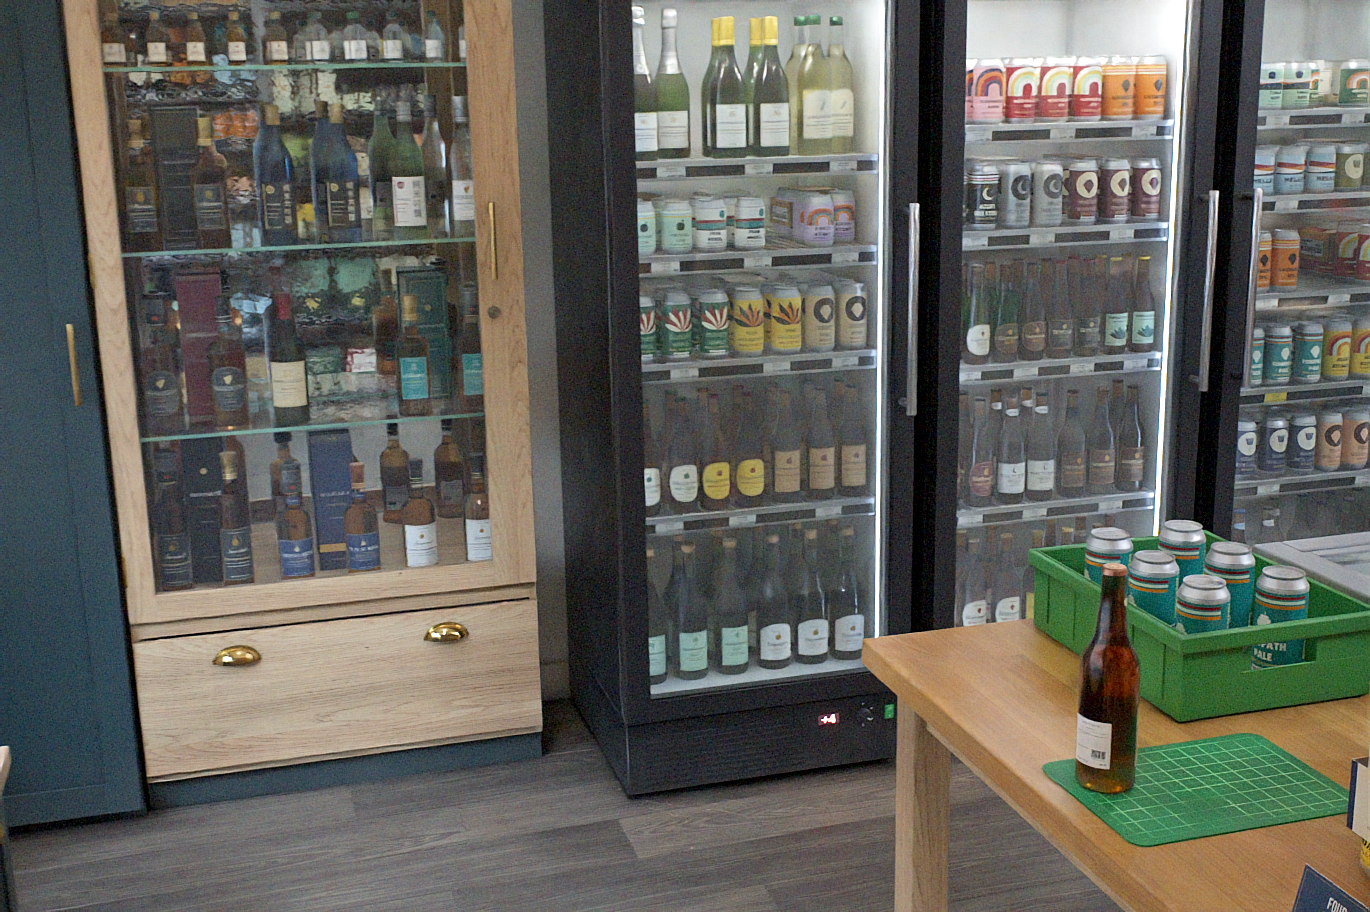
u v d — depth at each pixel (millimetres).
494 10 3367
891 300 3465
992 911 3099
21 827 3492
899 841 2342
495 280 3495
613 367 3346
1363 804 1593
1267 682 2014
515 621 3687
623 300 3286
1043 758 1900
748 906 3134
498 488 3601
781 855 3335
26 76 3121
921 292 3578
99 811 3483
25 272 3206
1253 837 1697
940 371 3530
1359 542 2463
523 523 3636
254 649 3524
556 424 4041
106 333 3288
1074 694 2092
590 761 3808
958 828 3440
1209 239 3588
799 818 3499
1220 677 1991
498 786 3683
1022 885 3195
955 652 2250
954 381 3545
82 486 3322
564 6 3514
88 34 3154
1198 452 3863
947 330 3512
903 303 3468
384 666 3621
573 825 3485
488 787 3679
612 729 3663
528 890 3210
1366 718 1999
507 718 3735
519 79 3824
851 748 3692
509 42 3391
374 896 3197
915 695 2135
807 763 3667
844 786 3651
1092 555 2261
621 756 3591
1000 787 1906
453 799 3621
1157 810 1757
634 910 3126
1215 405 3781
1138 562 2153
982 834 3411
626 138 3213
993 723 2004
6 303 3209
